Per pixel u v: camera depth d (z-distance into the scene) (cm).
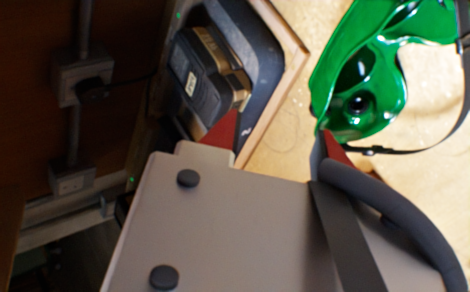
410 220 12.6
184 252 10.9
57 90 75.7
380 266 11.9
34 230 115.3
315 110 45.7
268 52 58.2
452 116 43.7
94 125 95.1
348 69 47.3
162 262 10.5
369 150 45.6
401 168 50.1
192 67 59.4
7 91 74.7
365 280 9.6
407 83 46.6
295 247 11.8
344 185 13.7
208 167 13.6
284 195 13.4
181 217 11.8
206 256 10.9
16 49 69.0
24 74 73.8
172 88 76.1
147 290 9.8
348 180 13.6
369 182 13.4
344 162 17.1
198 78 59.0
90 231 531.7
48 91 80.0
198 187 12.8
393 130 49.6
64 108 85.9
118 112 96.1
